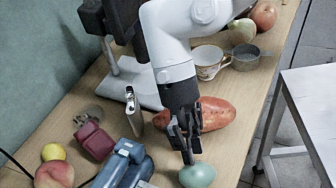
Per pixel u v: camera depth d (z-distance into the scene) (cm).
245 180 146.7
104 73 85.3
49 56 73.7
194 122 55.0
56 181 57.1
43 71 73.2
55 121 76.0
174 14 41.6
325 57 142.3
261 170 144.2
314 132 77.0
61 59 77.6
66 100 80.5
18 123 70.6
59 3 72.4
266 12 79.7
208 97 61.5
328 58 142.1
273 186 121.4
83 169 65.2
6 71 64.1
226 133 65.2
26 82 69.5
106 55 74.1
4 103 65.7
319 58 144.0
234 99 71.2
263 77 74.2
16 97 68.1
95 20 63.4
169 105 48.4
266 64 77.0
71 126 74.0
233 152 61.9
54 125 75.2
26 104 71.2
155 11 42.7
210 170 54.9
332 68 90.0
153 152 65.1
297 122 84.0
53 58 75.0
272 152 131.2
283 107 102.5
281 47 80.1
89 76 85.5
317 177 142.4
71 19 77.3
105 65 87.6
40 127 75.5
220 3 38.6
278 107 102.4
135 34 62.1
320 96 84.1
